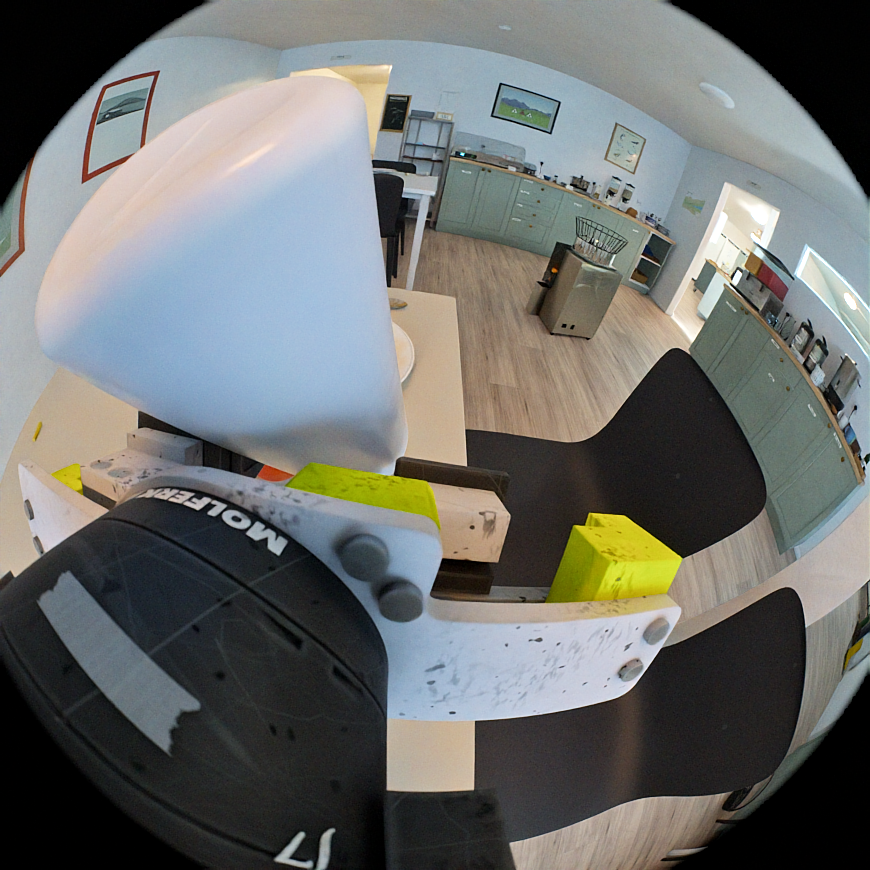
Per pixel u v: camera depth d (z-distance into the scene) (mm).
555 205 2821
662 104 1352
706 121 1081
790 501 1235
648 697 413
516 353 1868
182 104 857
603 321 2506
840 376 849
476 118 2433
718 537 419
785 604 238
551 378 1782
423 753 172
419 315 535
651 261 3164
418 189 1406
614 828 328
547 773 338
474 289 2325
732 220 4813
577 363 1950
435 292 2177
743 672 256
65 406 273
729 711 230
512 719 413
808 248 976
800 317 1324
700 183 2167
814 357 1151
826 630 748
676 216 2801
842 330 826
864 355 596
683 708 330
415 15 864
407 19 950
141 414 65
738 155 1257
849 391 776
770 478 1466
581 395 1744
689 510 509
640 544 55
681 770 214
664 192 2737
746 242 5490
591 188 2964
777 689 159
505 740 385
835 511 837
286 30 792
